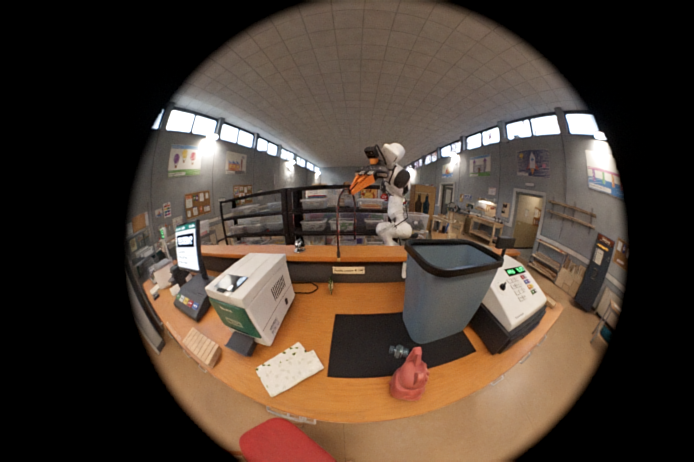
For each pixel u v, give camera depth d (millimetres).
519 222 3806
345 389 240
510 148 3025
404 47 1063
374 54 1399
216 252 537
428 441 298
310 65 1491
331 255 632
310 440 174
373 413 182
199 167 1823
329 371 283
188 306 223
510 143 2930
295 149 9047
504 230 4157
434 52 1032
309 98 3183
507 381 551
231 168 3621
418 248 434
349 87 2914
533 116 1397
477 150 4884
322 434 347
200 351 126
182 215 1546
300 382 231
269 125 4286
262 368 226
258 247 665
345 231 2042
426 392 228
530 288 346
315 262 643
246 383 157
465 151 5766
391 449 273
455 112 3705
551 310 340
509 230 3901
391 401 214
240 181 4483
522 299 313
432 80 2212
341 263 659
